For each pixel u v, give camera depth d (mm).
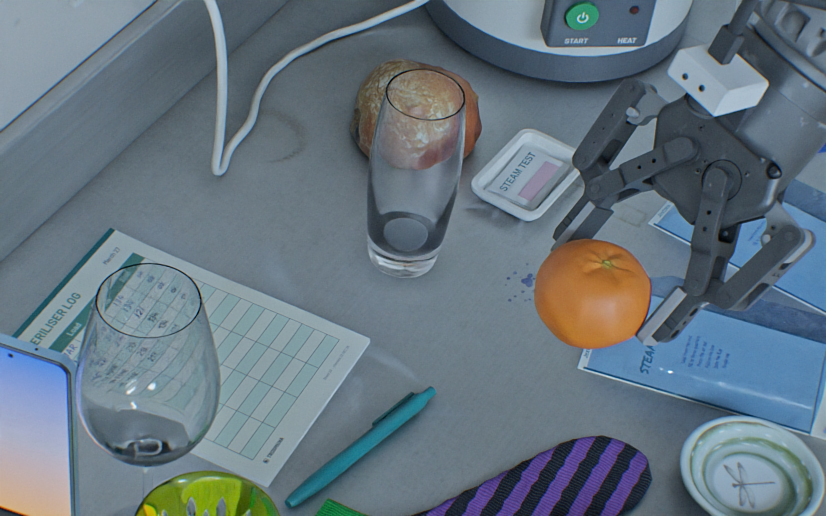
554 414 1304
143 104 1438
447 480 1253
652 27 1544
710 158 1014
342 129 1488
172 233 1387
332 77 1532
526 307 1373
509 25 1528
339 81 1529
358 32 1576
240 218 1406
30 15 1270
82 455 1235
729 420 1287
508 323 1360
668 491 1267
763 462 1282
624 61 1554
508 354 1339
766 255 993
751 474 1274
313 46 1549
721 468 1275
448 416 1292
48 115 1317
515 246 1417
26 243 1364
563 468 1266
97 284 1337
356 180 1449
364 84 1466
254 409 1272
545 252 1416
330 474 1233
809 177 1509
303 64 1539
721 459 1280
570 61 1540
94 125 1383
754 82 941
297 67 1536
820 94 971
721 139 1011
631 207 1461
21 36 1272
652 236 1441
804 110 974
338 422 1278
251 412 1270
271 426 1263
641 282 1024
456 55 1569
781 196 1009
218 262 1371
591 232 1064
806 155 995
